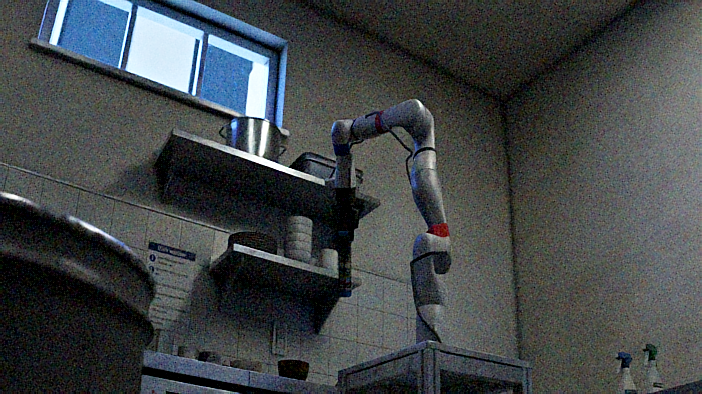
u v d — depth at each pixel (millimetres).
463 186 3661
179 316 2529
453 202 3579
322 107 3257
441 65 3815
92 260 998
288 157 3055
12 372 850
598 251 3183
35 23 2529
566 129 3553
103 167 2534
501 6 3351
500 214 3772
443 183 3578
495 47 3645
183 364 1845
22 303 886
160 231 2589
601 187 3248
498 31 3524
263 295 2766
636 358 2842
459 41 3618
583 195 3349
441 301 1768
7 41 2438
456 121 3790
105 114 2602
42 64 2501
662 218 2872
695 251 2676
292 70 3219
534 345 3441
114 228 2482
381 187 3319
